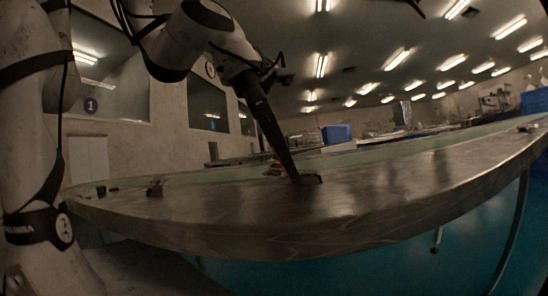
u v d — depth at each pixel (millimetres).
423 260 630
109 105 2205
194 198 279
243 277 940
